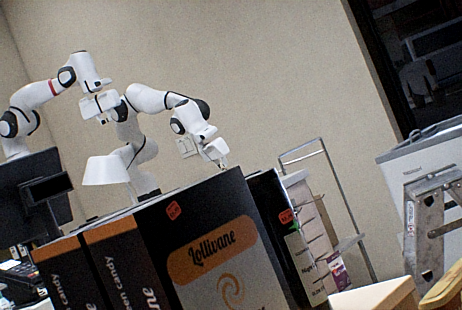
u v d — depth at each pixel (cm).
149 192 442.5
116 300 85.6
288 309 94.4
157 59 510.8
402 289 111.3
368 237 465.2
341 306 112.3
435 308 95.3
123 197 549.3
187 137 511.6
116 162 370.8
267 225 104.2
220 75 490.5
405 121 446.7
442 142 358.3
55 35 548.2
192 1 488.8
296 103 469.3
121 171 371.0
